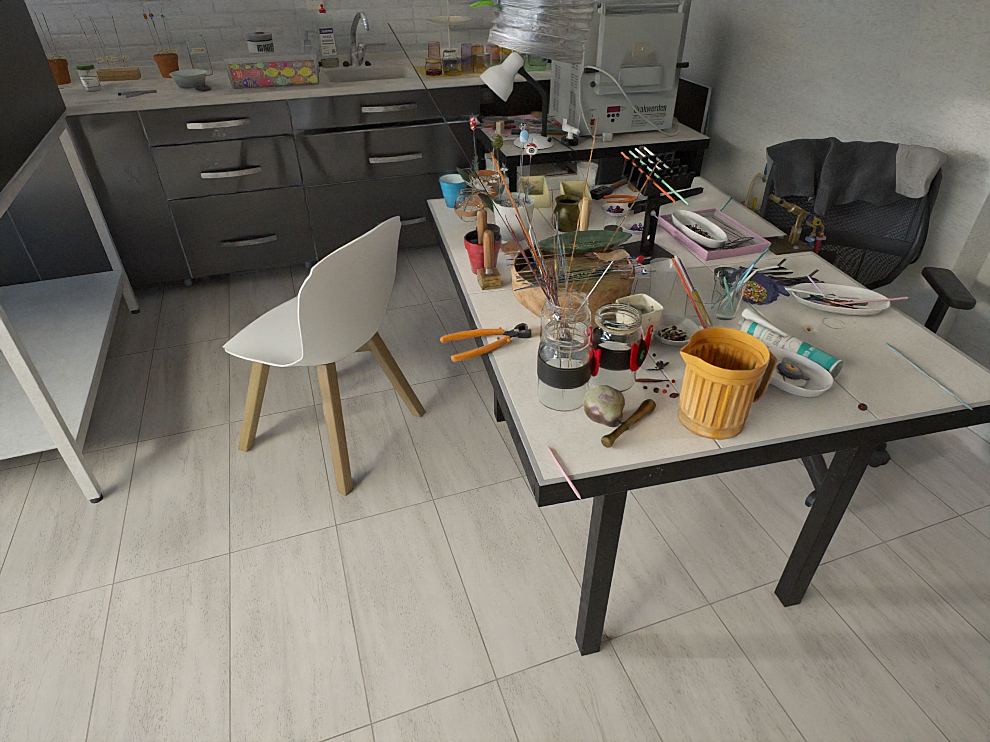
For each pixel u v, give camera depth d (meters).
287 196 2.969
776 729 1.425
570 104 2.655
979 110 1.806
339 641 1.597
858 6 2.250
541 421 1.157
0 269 2.728
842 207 1.949
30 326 2.393
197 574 1.759
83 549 1.827
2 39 1.932
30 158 1.968
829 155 1.852
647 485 1.092
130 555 1.811
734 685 1.507
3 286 2.652
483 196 1.875
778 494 2.008
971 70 1.806
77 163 2.501
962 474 2.082
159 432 2.244
